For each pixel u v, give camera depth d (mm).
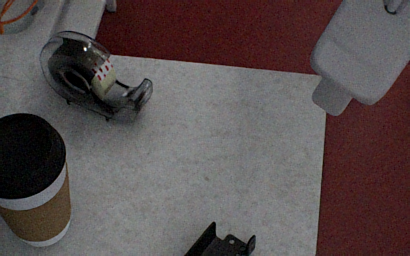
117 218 617
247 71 701
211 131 664
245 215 616
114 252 600
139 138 661
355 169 1706
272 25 1958
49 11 1490
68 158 651
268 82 693
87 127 669
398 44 311
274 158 646
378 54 316
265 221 612
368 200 1660
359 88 328
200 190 630
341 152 1733
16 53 720
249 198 625
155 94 688
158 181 636
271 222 612
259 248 599
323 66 330
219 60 1895
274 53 1904
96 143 659
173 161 647
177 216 617
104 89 642
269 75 698
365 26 313
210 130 664
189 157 649
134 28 1963
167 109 678
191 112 676
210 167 643
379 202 1656
